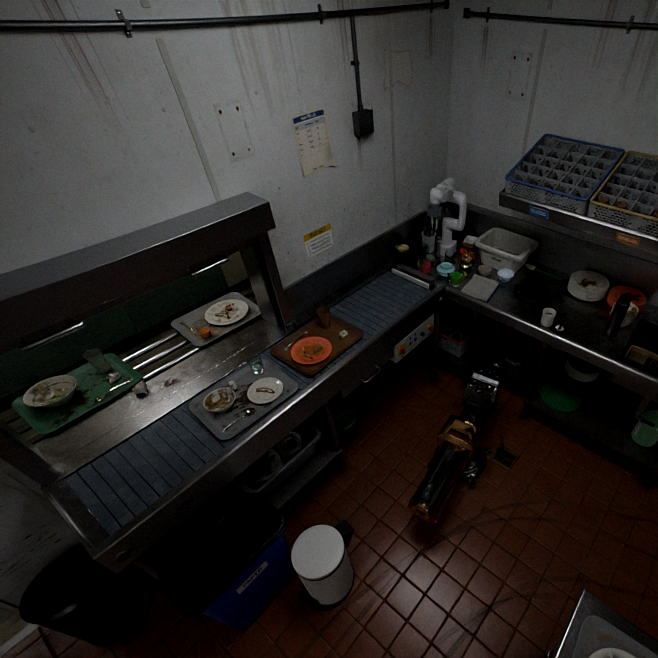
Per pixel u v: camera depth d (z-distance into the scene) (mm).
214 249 1736
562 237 2852
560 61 2301
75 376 2130
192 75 1555
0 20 1165
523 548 2432
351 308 2602
